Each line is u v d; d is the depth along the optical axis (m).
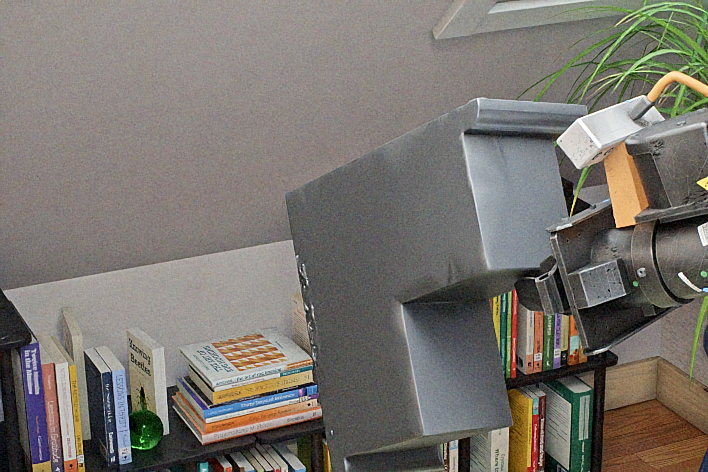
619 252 1.074
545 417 3.291
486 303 1.213
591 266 1.069
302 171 2.918
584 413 3.328
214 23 2.225
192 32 2.232
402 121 2.819
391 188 1.168
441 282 1.127
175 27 2.201
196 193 2.865
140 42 2.214
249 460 3.089
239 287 3.284
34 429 2.822
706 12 2.315
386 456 1.240
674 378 3.736
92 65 2.239
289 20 2.286
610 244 1.082
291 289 3.336
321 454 3.087
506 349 3.199
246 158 2.770
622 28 2.697
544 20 2.516
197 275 3.235
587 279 1.060
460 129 1.110
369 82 2.600
